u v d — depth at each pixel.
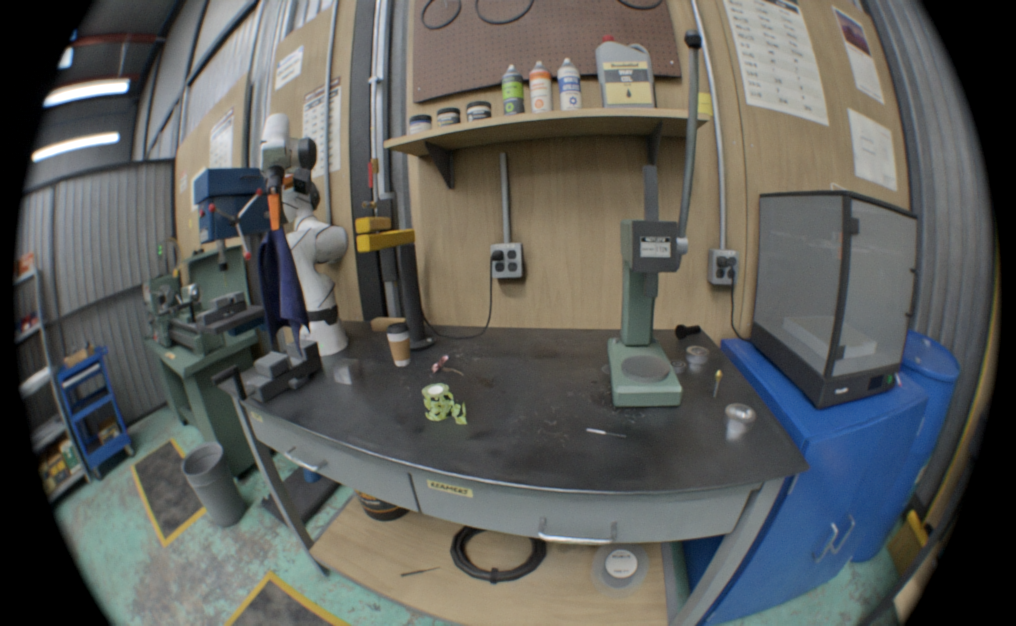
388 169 1.253
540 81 0.821
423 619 0.803
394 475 0.559
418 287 0.969
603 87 0.780
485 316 1.188
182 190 1.751
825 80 0.597
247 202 1.043
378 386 0.744
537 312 1.134
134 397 1.335
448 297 1.210
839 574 0.402
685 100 0.837
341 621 0.713
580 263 1.058
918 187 0.444
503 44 0.925
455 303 1.208
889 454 0.297
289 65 1.179
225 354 1.305
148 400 1.511
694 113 0.420
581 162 0.983
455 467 0.474
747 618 0.535
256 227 1.109
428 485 0.538
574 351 0.892
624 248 0.694
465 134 0.891
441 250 1.176
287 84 1.206
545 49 0.897
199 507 0.958
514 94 0.850
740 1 0.644
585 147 0.968
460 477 0.455
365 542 0.954
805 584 0.435
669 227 0.534
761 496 0.363
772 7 0.593
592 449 0.493
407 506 0.575
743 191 0.849
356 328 1.209
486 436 0.552
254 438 0.737
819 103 0.643
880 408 0.339
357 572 0.812
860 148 0.600
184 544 0.674
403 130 1.208
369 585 0.769
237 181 0.950
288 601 0.708
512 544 0.987
